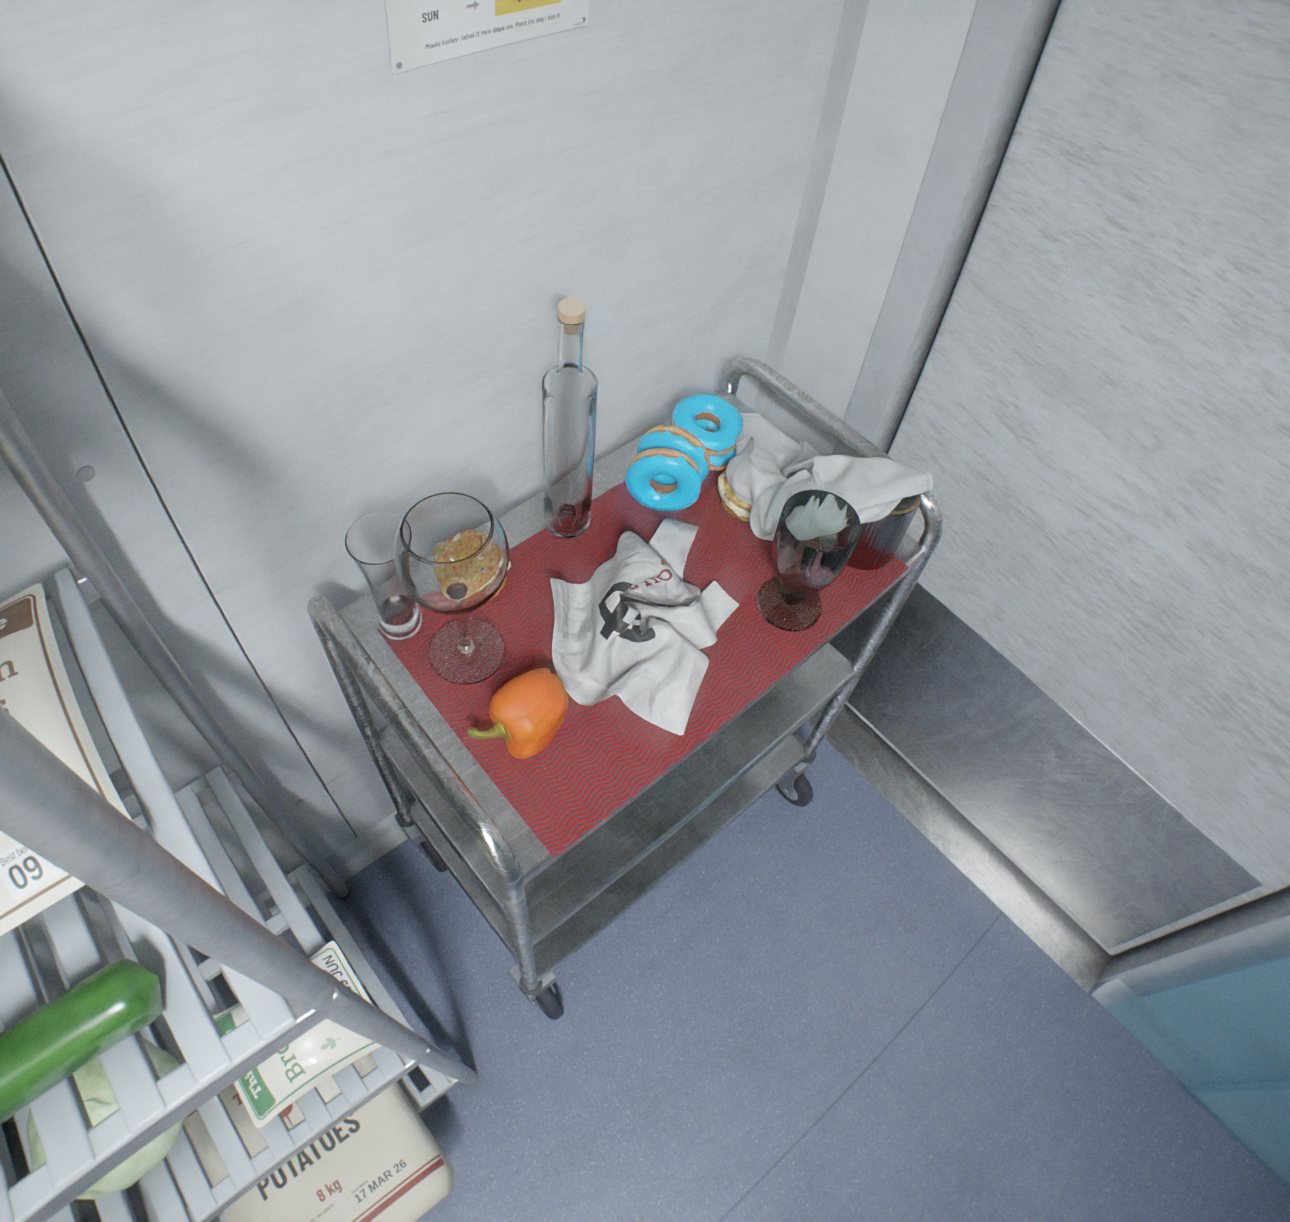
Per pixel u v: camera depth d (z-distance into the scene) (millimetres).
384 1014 637
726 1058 1374
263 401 772
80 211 541
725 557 1042
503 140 759
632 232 967
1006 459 1174
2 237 513
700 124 917
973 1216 1205
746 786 1513
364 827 1525
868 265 1144
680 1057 1374
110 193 548
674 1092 1335
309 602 903
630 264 1003
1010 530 1229
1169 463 960
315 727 1194
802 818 1676
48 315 572
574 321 803
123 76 501
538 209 848
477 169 763
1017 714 1393
